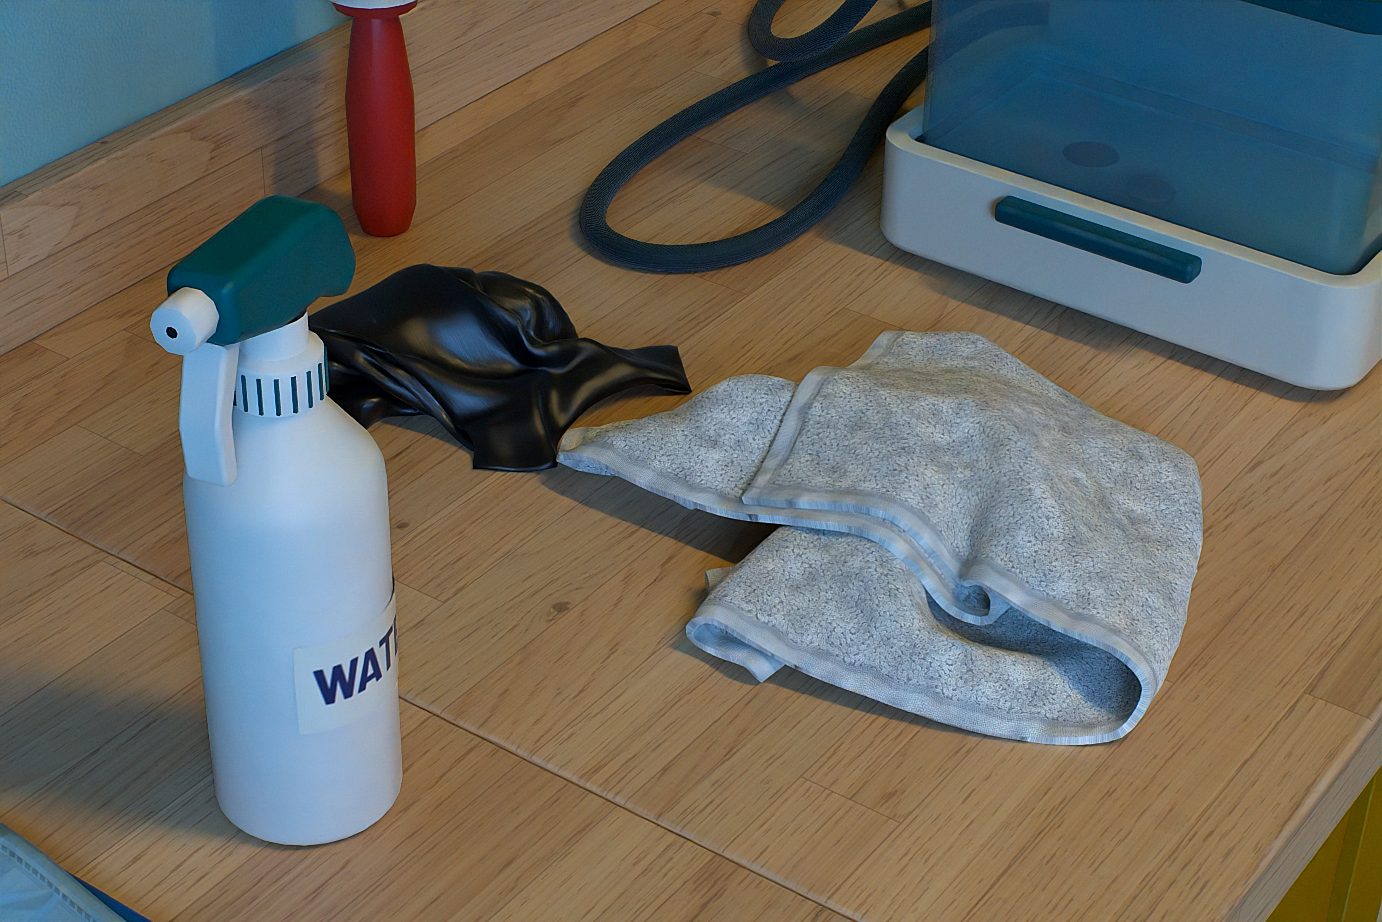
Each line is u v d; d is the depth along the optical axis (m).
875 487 0.987
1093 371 1.145
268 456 0.794
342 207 1.262
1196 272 1.119
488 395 1.082
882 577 0.955
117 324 1.162
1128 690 0.945
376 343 1.079
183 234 1.208
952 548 0.984
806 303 1.191
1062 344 1.165
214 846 0.869
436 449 1.080
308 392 0.792
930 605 0.984
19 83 1.115
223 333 0.744
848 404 1.031
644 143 1.301
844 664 0.939
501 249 1.229
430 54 1.320
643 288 1.200
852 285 1.207
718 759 0.913
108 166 1.151
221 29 1.211
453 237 1.238
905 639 0.936
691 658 0.962
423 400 1.082
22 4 1.101
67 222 1.141
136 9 1.160
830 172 1.282
